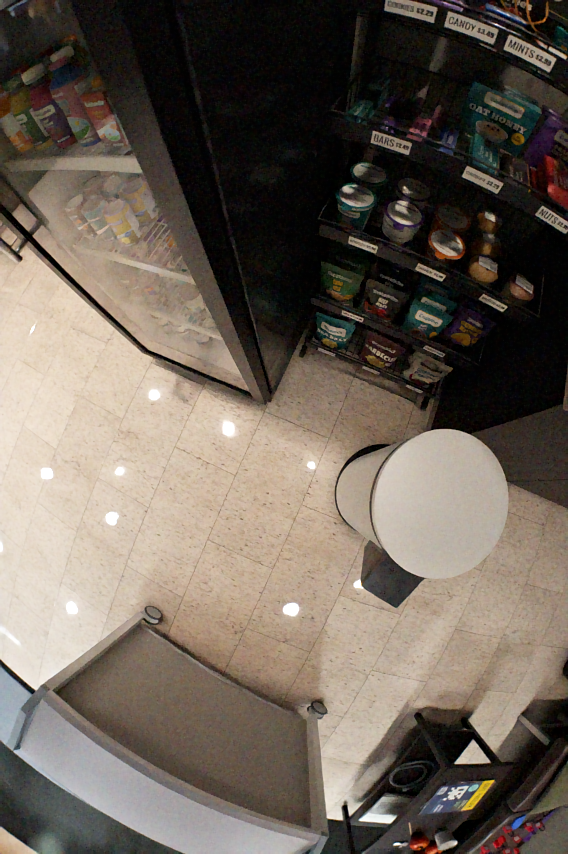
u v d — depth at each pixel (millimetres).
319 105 463
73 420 1398
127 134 218
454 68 417
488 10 160
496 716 1043
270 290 738
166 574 1250
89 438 1379
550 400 561
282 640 1190
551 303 643
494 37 188
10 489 1315
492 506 645
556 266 645
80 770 401
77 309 1534
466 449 676
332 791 959
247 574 1256
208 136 272
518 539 1269
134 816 364
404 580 632
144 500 1320
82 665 656
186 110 219
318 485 1339
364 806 822
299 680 1143
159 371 1449
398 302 872
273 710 1004
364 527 801
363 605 1223
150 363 1458
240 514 1312
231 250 478
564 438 632
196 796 417
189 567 1260
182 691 868
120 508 1311
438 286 862
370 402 1414
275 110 351
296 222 689
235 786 532
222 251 438
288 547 1282
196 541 1285
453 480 657
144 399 1420
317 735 876
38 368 1461
